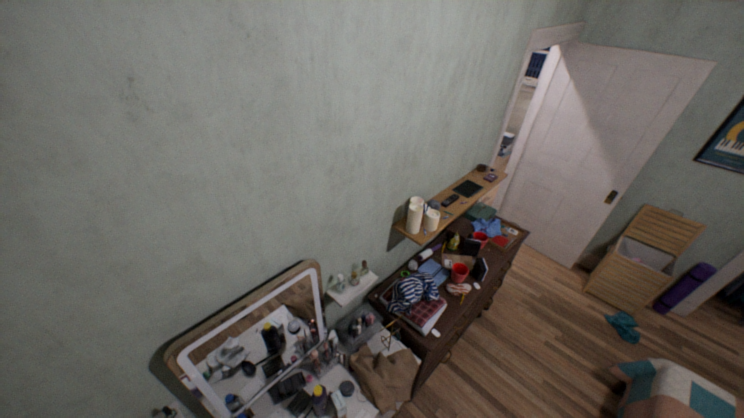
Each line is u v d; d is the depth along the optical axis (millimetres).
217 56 646
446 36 1191
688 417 1552
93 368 776
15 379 658
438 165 1695
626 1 2143
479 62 1480
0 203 514
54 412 756
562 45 2439
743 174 2106
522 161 3054
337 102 947
